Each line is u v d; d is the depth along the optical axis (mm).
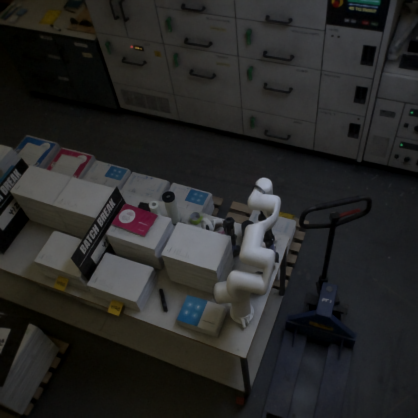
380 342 3250
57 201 2722
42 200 2751
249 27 3420
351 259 3634
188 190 3754
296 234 3648
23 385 3017
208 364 3083
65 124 4839
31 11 4486
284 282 3164
